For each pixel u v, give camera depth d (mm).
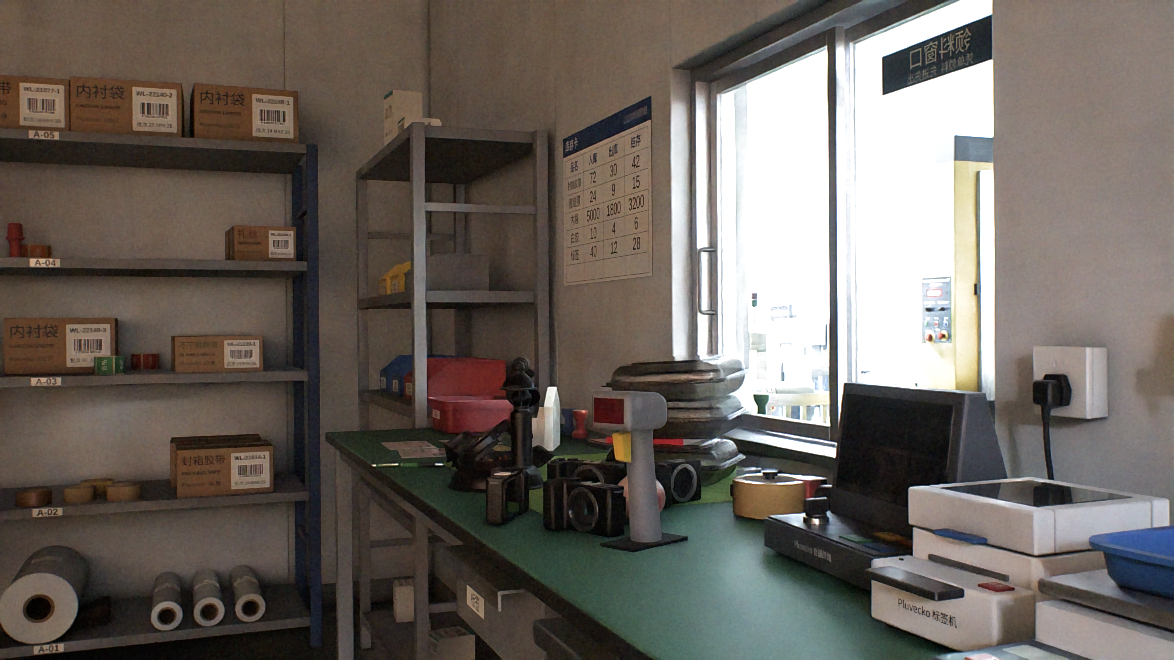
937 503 933
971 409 1078
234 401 4321
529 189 3325
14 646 3531
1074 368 1268
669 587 1096
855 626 949
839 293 1927
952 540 919
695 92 2368
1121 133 1243
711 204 2376
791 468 1918
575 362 2953
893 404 1192
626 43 2602
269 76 4371
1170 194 1182
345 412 4482
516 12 3435
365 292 3857
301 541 4358
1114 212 1253
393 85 4555
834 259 1933
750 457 2055
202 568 4277
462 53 4084
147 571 4203
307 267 3874
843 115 1930
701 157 2372
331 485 4461
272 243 3867
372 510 4523
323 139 4449
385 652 3406
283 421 4390
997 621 817
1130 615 683
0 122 3566
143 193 4198
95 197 4135
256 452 3822
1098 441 1278
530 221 3318
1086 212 1292
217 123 3784
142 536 4196
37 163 4063
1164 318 1191
